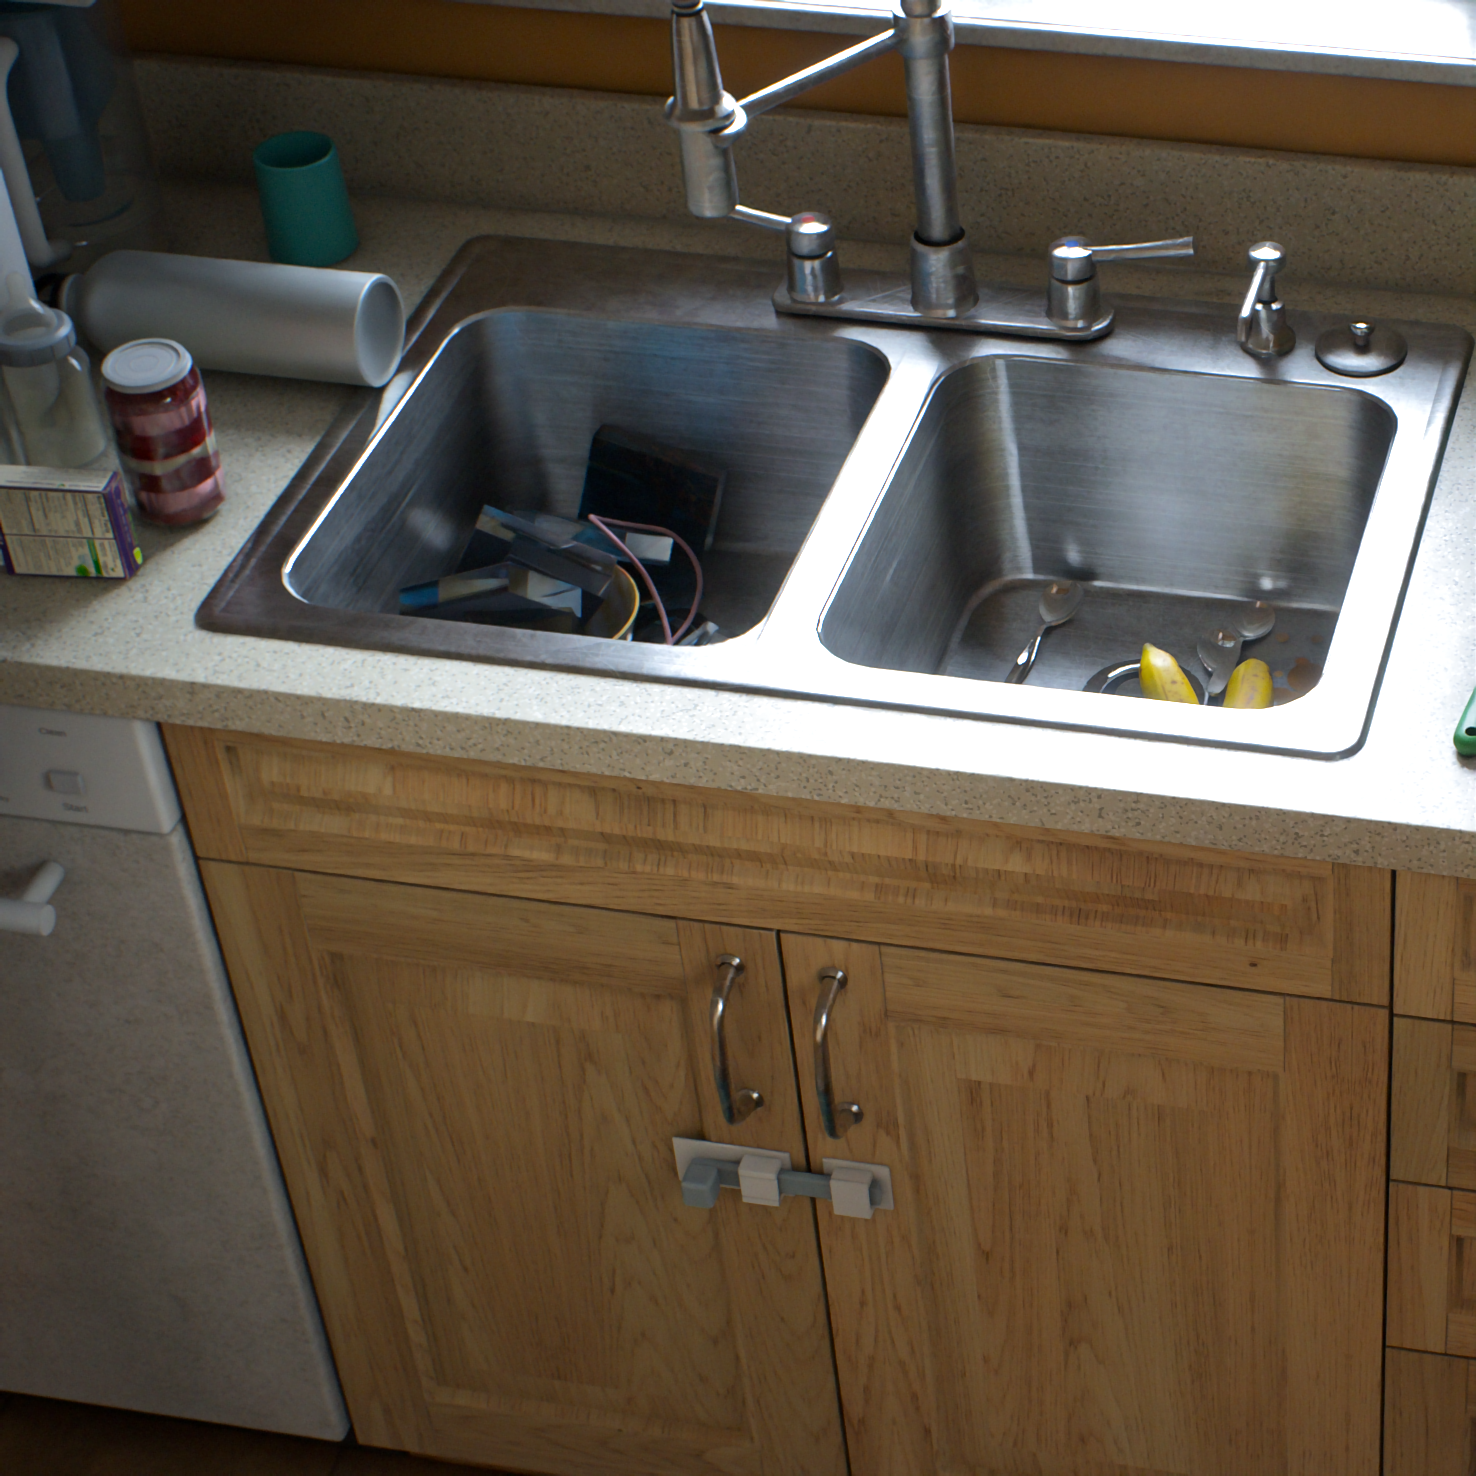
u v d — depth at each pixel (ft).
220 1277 8.657
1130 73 8.252
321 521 7.702
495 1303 8.573
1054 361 8.179
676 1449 8.807
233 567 7.535
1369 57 8.064
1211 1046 7.506
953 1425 8.565
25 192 8.014
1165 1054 7.549
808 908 7.475
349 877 7.699
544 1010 7.864
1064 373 8.190
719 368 8.371
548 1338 8.622
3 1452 9.476
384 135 8.703
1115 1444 8.454
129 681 7.273
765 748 7.048
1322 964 7.286
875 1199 7.976
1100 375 8.174
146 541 7.638
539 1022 7.882
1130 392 8.185
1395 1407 8.156
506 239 8.619
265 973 7.950
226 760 7.538
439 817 7.536
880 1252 8.158
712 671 7.232
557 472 8.645
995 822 7.207
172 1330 8.838
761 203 8.614
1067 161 8.365
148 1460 9.450
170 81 8.725
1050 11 8.254
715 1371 8.597
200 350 8.033
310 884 7.731
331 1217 8.475
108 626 7.393
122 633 7.373
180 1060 8.150
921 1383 8.443
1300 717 7.098
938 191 8.074
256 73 8.660
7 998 8.128
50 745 7.536
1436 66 8.040
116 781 7.569
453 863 7.599
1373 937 7.207
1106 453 8.299
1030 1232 8.015
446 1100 8.118
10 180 7.980
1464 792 6.917
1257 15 8.228
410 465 8.127
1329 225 8.338
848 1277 8.240
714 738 7.074
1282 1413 8.259
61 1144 8.440
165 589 7.496
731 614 8.456
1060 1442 8.491
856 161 8.482
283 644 7.338
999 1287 8.162
